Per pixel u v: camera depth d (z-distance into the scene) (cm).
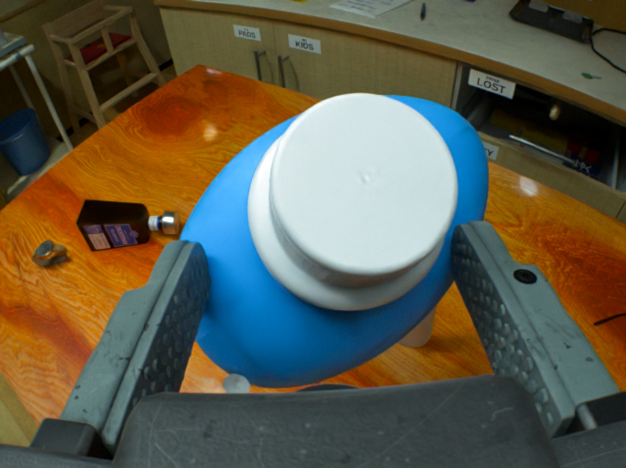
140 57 251.4
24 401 51.5
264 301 12.2
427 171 8.2
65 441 5.6
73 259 69.7
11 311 62.4
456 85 96.2
